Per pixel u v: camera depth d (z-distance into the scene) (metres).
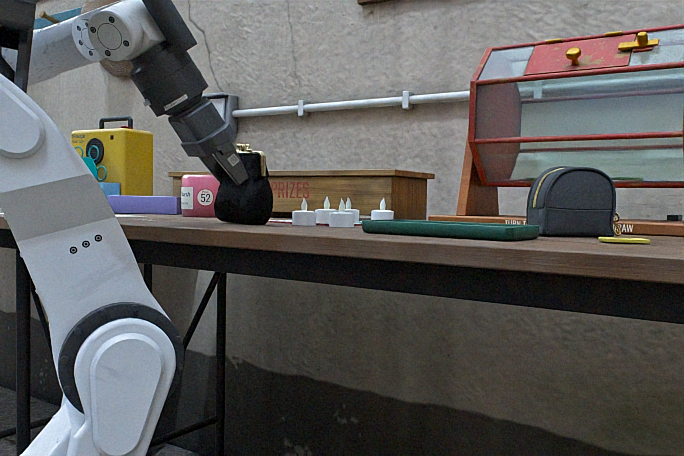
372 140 1.548
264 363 1.763
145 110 2.017
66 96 2.254
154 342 0.723
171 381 0.741
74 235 0.717
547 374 1.324
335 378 1.629
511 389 1.369
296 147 1.681
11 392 2.446
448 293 0.666
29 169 0.669
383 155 1.532
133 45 0.813
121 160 1.698
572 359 1.295
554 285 0.604
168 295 1.978
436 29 1.446
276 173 1.309
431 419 1.478
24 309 1.182
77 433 0.698
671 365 1.194
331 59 1.610
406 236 0.718
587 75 0.922
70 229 0.715
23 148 0.657
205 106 0.883
